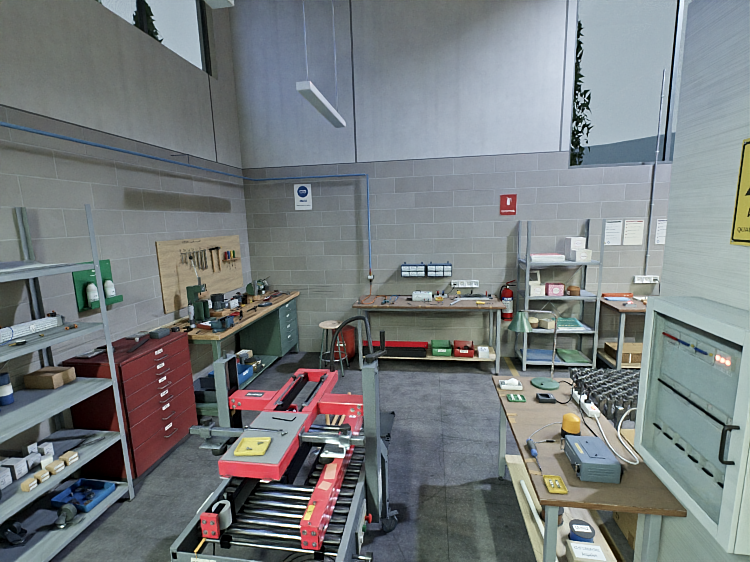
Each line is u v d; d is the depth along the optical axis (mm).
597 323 4173
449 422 3340
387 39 4449
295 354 5193
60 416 2502
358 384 4176
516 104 4352
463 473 2667
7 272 1831
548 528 1499
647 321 1315
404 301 4520
